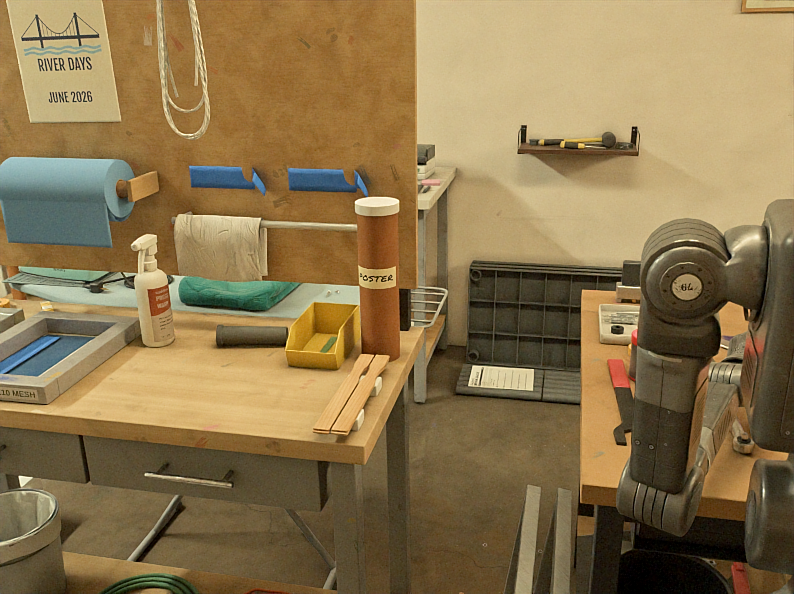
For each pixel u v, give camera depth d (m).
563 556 1.570
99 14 1.645
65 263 1.877
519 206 3.614
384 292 1.534
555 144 3.406
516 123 3.489
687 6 3.184
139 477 1.459
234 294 1.939
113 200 1.652
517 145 3.521
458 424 3.166
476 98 3.490
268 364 1.587
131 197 1.651
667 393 0.930
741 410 1.457
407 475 1.835
